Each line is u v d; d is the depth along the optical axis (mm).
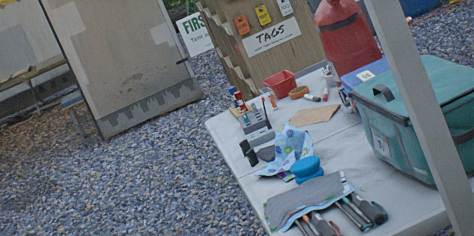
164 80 7744
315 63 5031
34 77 9888
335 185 2804
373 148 2926
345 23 3587
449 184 1161
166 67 7734
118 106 7723
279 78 4159
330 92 3823
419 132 1160
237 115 3980
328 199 2744
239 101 3980
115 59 7675
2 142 9533
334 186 2798
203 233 5053
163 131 7378
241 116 3883
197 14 7361
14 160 8565
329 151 3185
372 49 3635
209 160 6211
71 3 7560
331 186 2806
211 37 6589
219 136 3878
